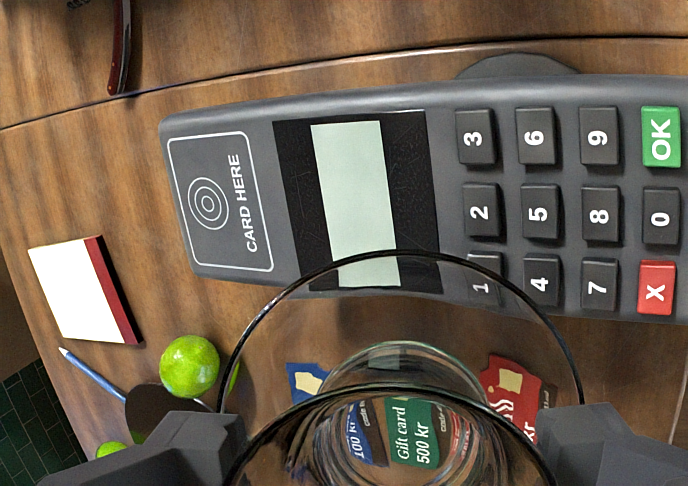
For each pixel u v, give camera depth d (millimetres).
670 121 147
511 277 199
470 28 252
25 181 512
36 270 551
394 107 198
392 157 205
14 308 1653
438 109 189
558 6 226
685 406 1156
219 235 267
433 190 202
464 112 181
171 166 267
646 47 212
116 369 550
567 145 171
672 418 268
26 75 449
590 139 162
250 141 236
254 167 240
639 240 169
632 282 175
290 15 297
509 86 176
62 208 489
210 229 269
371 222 220
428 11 259
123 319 487
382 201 214
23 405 2233
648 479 74
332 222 229
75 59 404
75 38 395
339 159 216
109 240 465
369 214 219
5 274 1620
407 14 265
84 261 487
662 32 206
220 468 91
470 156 186
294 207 237
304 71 307
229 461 96
